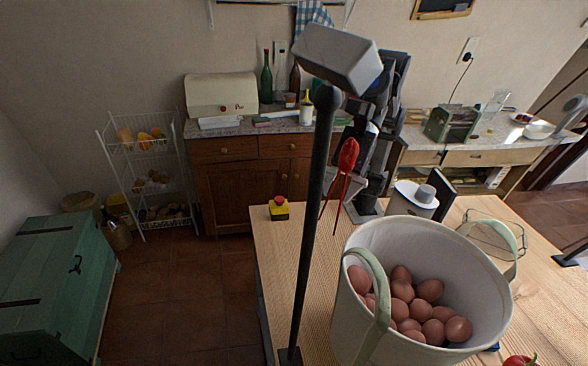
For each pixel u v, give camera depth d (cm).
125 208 201.4
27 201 162.5
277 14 139.0
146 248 206.6
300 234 101.9
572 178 268.5
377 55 18.9
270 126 144.6
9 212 149.0
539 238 106.5
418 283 76.3
